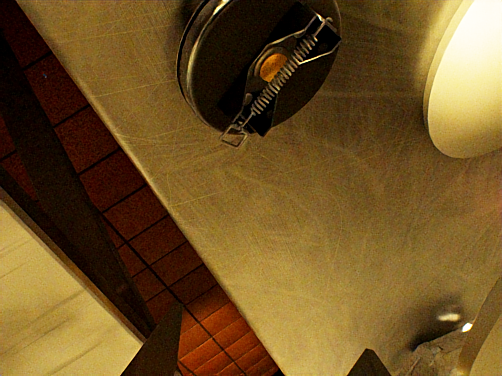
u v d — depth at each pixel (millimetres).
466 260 478
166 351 86
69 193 524
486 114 288
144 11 177
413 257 415
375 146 294
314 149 269
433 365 535
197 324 2160
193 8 185
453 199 385
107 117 197
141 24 180
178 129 216
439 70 267
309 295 368
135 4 174
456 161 351
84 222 501
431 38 259
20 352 290
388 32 241
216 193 253
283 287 343
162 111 207
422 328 539
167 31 186
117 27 176
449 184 367
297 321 385
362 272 387
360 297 413
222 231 274
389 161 310
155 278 1832
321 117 256
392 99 274
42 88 1194
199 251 276
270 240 301
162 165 224
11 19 1069
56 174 541
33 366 303
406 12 239
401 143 305
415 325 522
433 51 266
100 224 512
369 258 378
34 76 1167
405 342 540
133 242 1663
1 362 287
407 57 259
